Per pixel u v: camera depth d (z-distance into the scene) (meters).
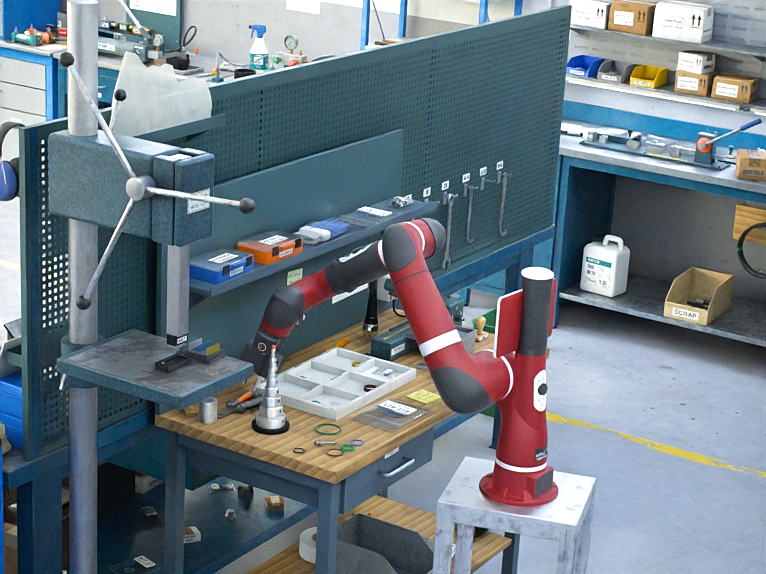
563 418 7.123
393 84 5.390
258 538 5.373
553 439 6.906
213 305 4.718
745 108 7.993
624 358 7.860
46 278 4.222
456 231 5.967
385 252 4.324
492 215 6.177
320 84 5.036
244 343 4.889
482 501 4.419
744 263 7.639
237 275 4.563
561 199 8.002
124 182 3.896
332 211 5.139
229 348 4.830
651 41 8.167
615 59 8.291
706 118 8.127
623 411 7.237
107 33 9.748
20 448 4.347
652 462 6.741
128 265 4.451
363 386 4.886
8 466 4.253
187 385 3.923
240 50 9.526
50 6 10.057
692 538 6.114
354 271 4.546
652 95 8.055
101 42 9.445
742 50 7.756
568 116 8.496
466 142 5.888
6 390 4.326
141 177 3.824
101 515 5.418
